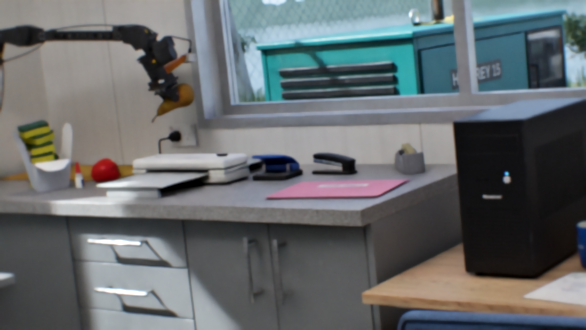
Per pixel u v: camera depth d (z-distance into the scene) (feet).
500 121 7.553
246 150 11.211
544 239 7.754
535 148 7.623
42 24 12.678
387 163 10.233
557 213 7.951
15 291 10.781
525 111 7.874
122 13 11.896
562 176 8.031
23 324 10.800
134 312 9.864
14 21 12.460
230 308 9.130
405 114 10.008
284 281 8.734
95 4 12.114
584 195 8.391
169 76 10.929
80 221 10.036
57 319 10.478
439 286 7.737
